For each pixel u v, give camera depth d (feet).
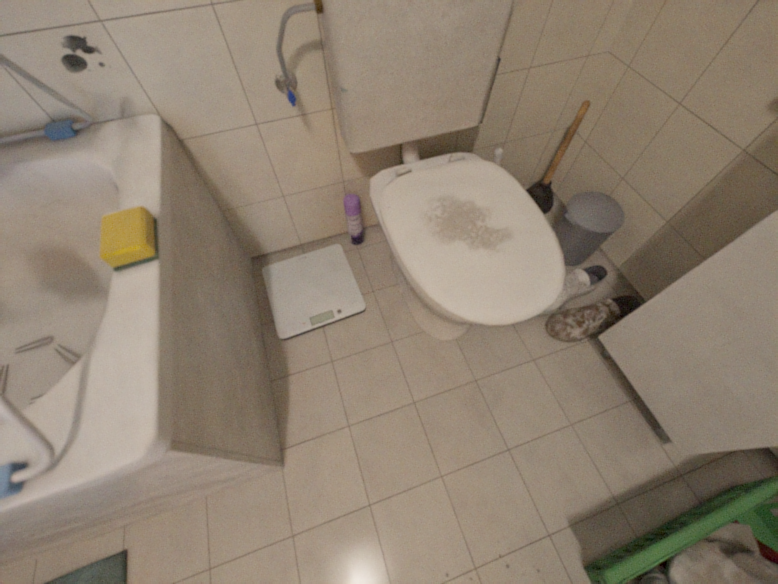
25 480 1.268
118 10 2.000
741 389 2.112
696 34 2.639
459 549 2.648
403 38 2.215
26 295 3.080
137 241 1.685
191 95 2.488
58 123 2.303
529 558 2.613
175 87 2.414
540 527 2.712
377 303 3.782
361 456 2.994
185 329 1.872
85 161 2.237
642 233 3.553
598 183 3.901
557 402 3.207
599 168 3.831
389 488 2.865
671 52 2.835
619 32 3.194
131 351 1.526
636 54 3.104
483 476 2.901
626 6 3.018
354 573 2.582
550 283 2.186
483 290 2.155
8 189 2.361
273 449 2.793
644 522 2.720
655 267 3.522
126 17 2.036
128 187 2.074
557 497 2.815
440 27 2.232
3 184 2.327
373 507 2.797
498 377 3.337
